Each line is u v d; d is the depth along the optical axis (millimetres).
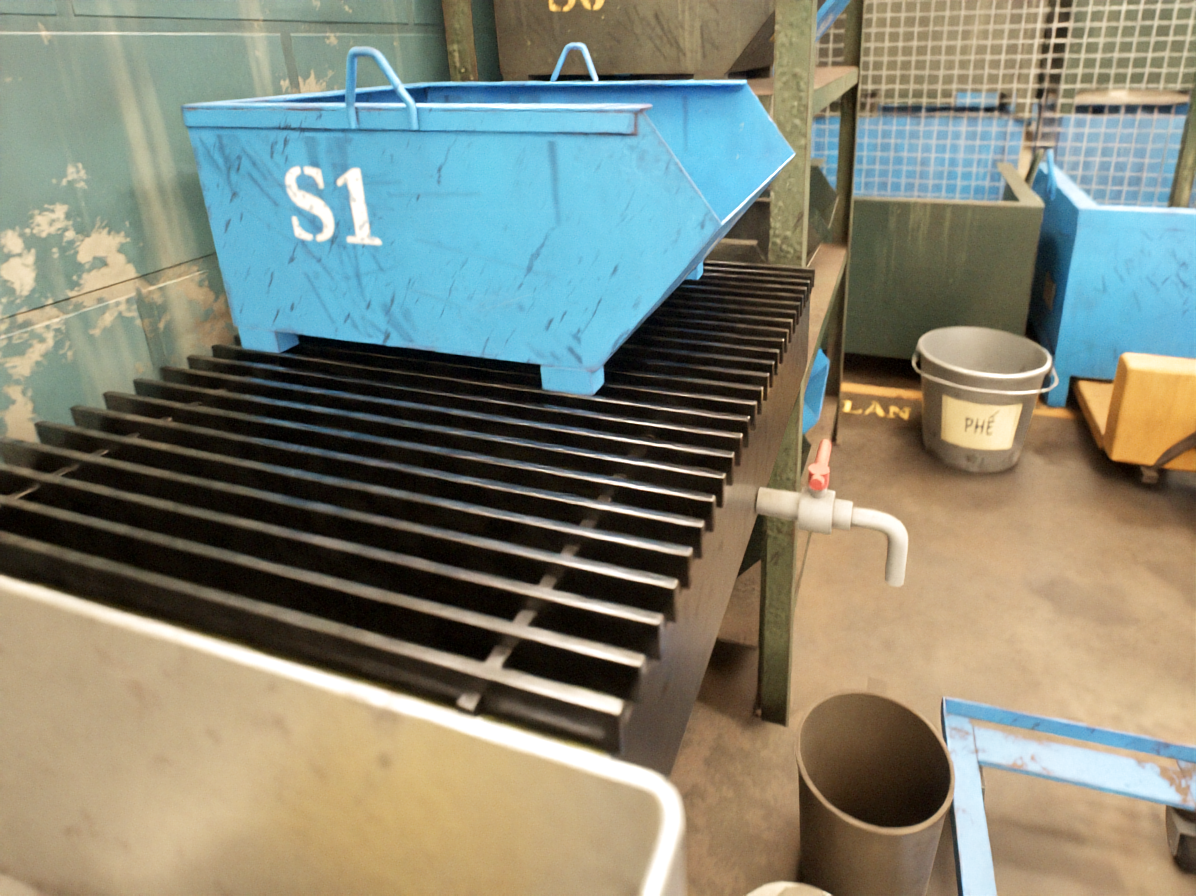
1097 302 1880
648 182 447
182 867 283
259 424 490
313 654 318
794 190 840
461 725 200
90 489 416
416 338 546
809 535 1343
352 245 537
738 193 735
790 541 879
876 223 1993
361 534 388
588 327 494
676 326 652
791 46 790
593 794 191
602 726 274
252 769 242
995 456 1686
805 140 818
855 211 1999
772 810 867
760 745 947
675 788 895
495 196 485
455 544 367
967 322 2001
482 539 366
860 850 672
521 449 454
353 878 244
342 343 631
